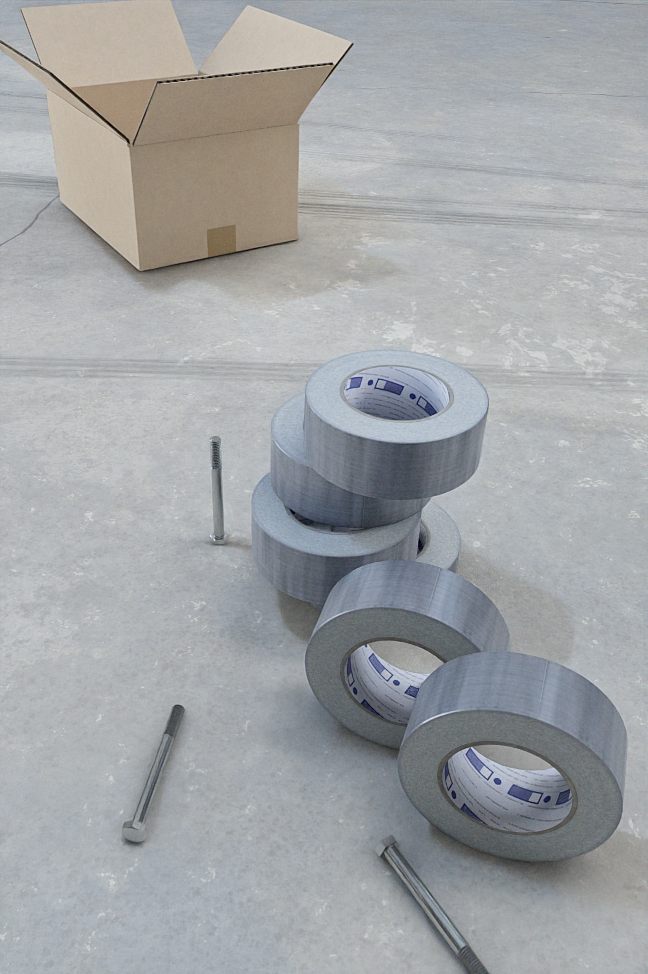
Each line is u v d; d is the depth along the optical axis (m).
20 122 1.860
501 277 1.331
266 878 0.581
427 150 1.802
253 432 0.986
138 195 1.238
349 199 1.568
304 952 0.545
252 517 0.724
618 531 0.872
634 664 0.737
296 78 1.190
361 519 0.703
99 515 0.865
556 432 1.006
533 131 1.931
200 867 0.586
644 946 0.555
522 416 1.030
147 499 0.887
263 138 1.294
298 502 0.713
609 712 0.551
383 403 0.732
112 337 1.146
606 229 1.496
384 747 0.665
